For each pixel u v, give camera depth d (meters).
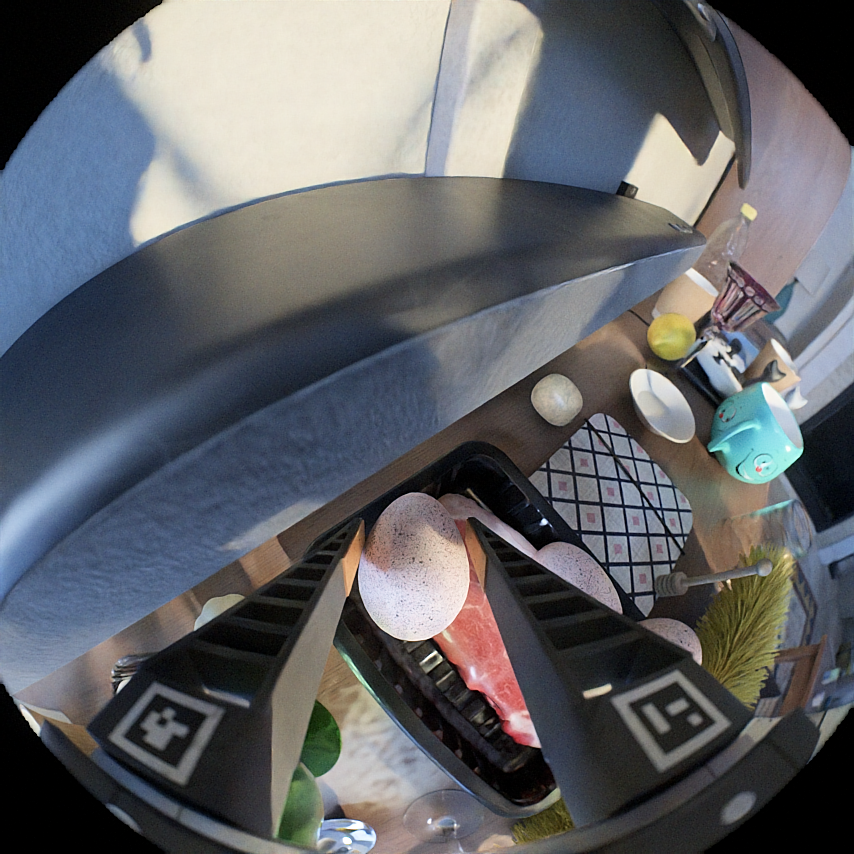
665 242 0.133
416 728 0.107
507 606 0.079
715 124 0.189
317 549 0.105
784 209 0.287
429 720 0.118
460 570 0.128
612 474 0.253
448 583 0.120
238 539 0.061
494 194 0.094
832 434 0.758
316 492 0.071
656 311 0.446
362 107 0.073
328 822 0.077
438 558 0.123
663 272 0.167
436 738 0.105
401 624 0.113
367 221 0.064
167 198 0.058
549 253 0.071
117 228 0.051
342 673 0.149
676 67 0.087
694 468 0.278
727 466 0.264
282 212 0.064
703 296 0.348
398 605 0.112
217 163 0.061
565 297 0.082
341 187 0.080
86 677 0.081
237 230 0.057
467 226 0.069
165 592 0.052
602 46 0.071
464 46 0.056
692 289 0.356
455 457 0.194
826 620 0.616
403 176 0.110
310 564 0.092
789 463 0.195
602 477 0.250
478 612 0.159
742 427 0.210
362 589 0.125
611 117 0.131
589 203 0.125
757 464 0.221
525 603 0.071
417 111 0.085
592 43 0.069
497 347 0.077
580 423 0.285
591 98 0.110
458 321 0.058
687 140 0.199
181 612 0.145
